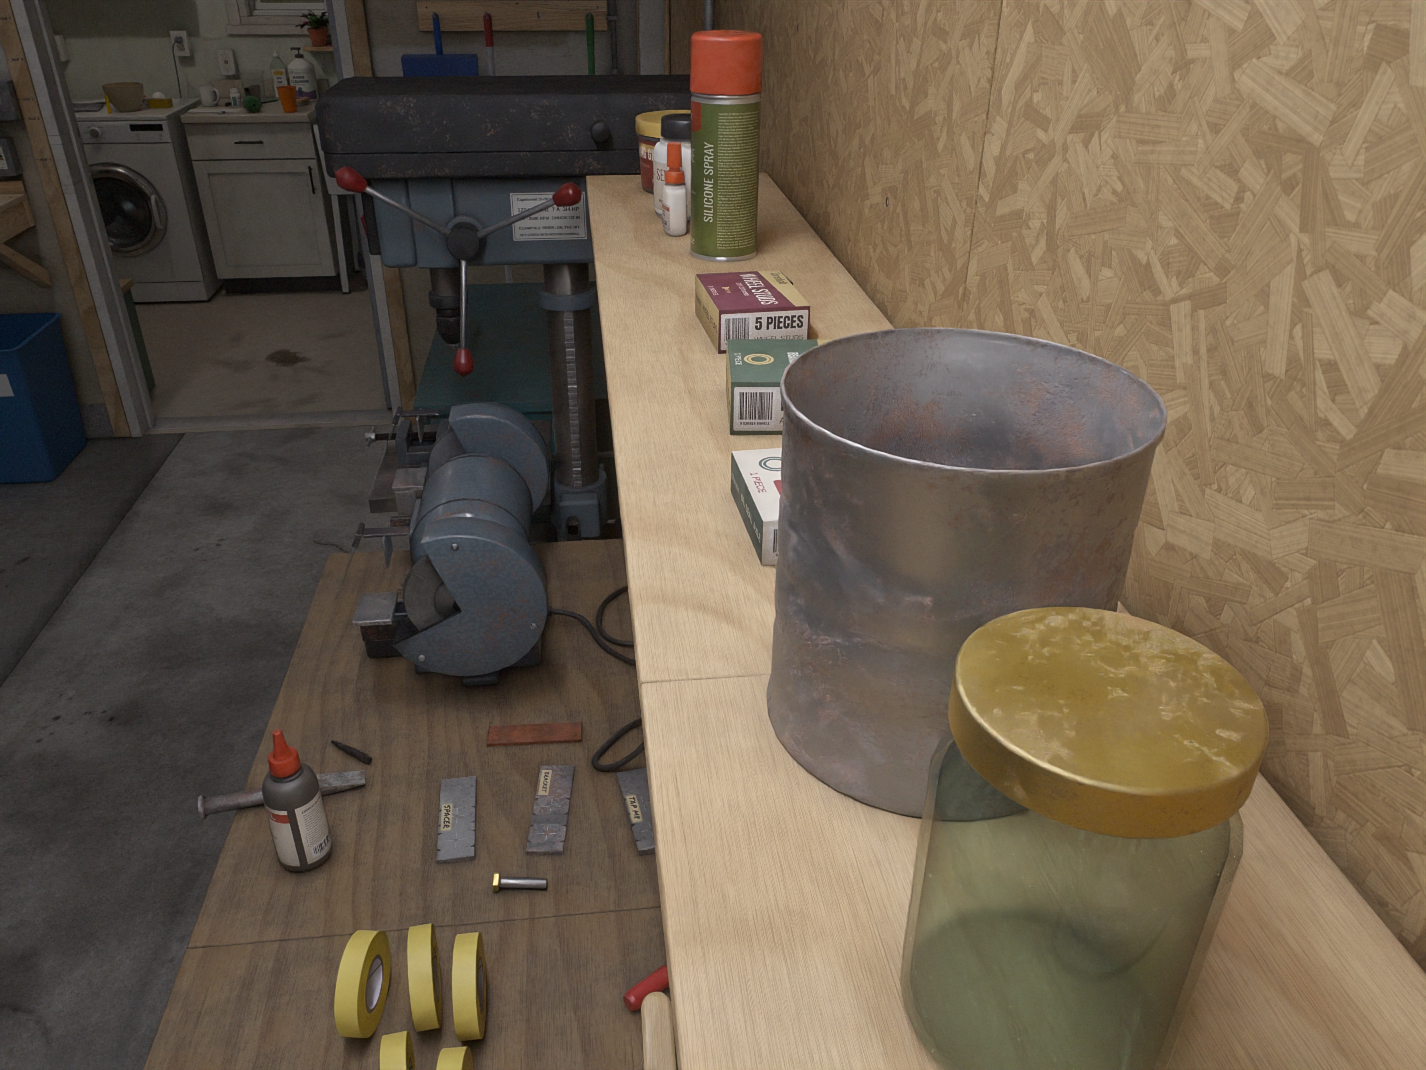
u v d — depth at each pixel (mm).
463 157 1520
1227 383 428
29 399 3653
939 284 762
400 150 1504
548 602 1525
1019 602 342
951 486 323
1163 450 478
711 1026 314
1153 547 491
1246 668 425
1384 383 344
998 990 325
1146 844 377
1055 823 386
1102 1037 312
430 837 1133
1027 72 599
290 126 5297
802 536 373
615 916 1045
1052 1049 308
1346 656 368
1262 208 401
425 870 1094
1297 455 388
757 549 544
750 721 434
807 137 1161
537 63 3667
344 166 1507
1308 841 379
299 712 1310
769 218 1171
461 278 1588
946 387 439
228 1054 915
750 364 683
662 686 453
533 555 1226
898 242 854
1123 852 374
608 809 1170
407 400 4191
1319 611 381
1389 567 346
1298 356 385
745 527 573
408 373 4138
